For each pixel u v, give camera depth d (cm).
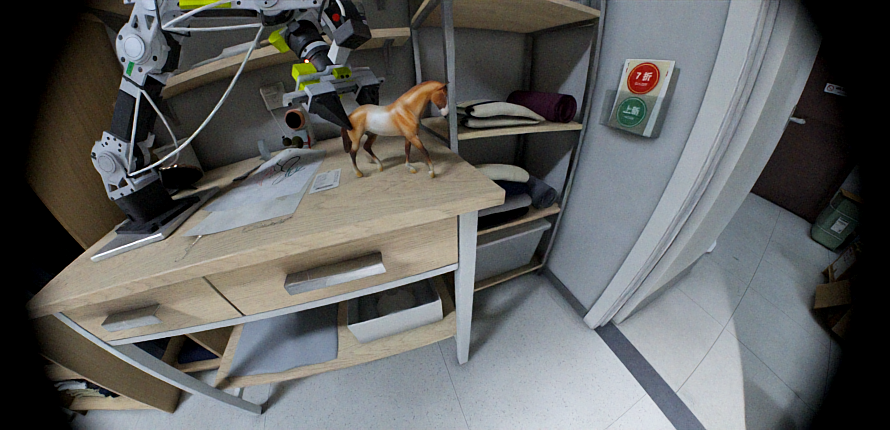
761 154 42.9
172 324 26.1
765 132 33.9
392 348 62.9
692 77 33.2
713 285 88.4
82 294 14.1
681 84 36.1
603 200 69.9
